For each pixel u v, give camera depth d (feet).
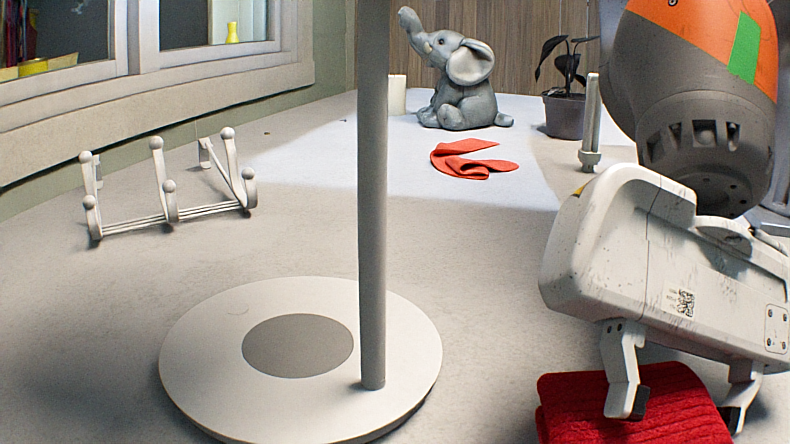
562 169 2.615
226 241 1.670
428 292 1.373
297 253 1.596
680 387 0.754
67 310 1.166
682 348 0.792
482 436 0.849
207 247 1.618
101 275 1.380
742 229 0.736
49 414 0.774
